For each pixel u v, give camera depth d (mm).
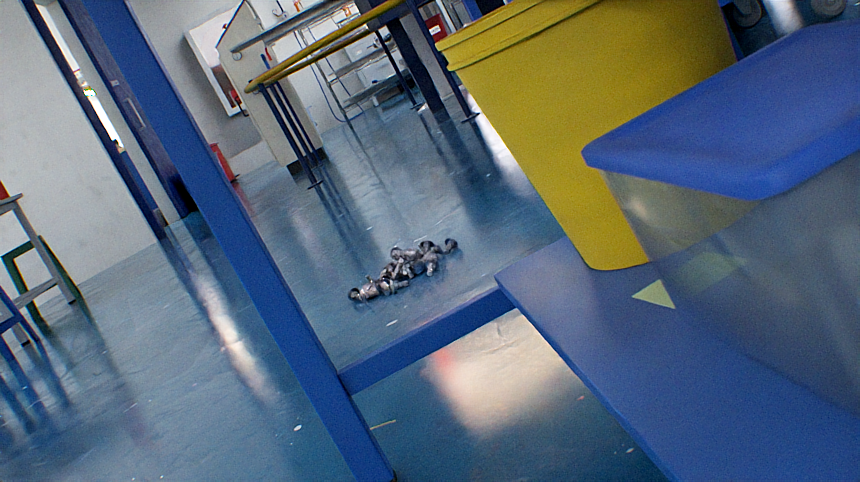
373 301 2197
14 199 6175
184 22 10634
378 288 2219
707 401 634
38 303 7761
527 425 1190
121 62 1109
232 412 1912
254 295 1160
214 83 10497
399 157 4694
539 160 947
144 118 9589
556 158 930
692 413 629
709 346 707
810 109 544
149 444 1996
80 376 3292
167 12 10602
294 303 1168
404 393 1521
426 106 6719
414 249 2275
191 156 1131
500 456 1147
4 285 7717
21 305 5566
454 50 939
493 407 1295
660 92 882
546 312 957
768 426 569
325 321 2247
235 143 10861
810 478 502
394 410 1471
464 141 4039
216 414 1957
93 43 9042
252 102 7004
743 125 586
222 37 6918
